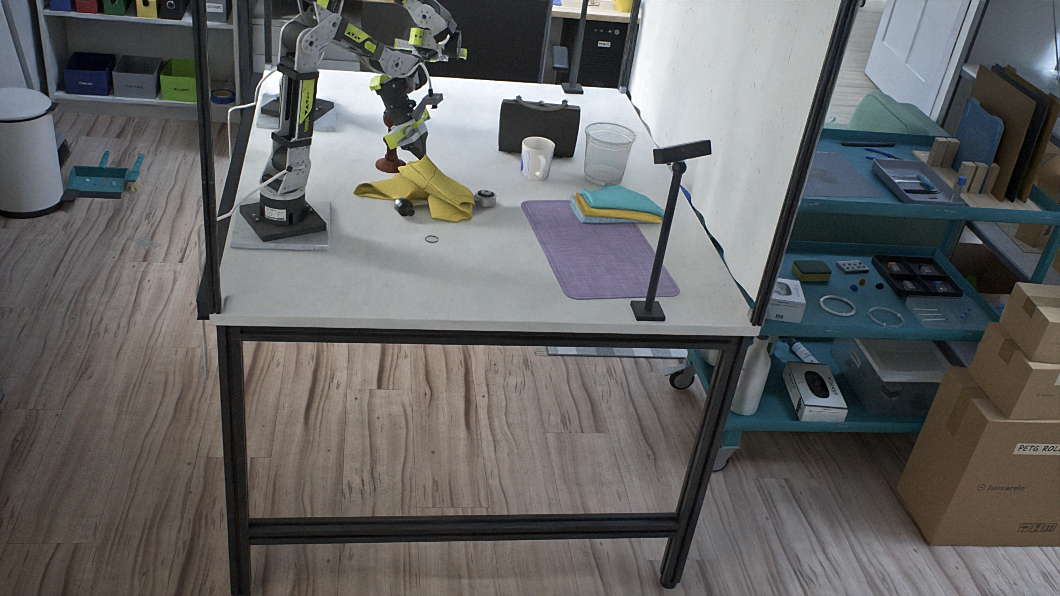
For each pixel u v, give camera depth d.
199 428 2.766
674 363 3.307
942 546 2.727
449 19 2.520
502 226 2.287
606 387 3.151
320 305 1.930
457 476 2.729
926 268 2.969
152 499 2.524
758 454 2.963
